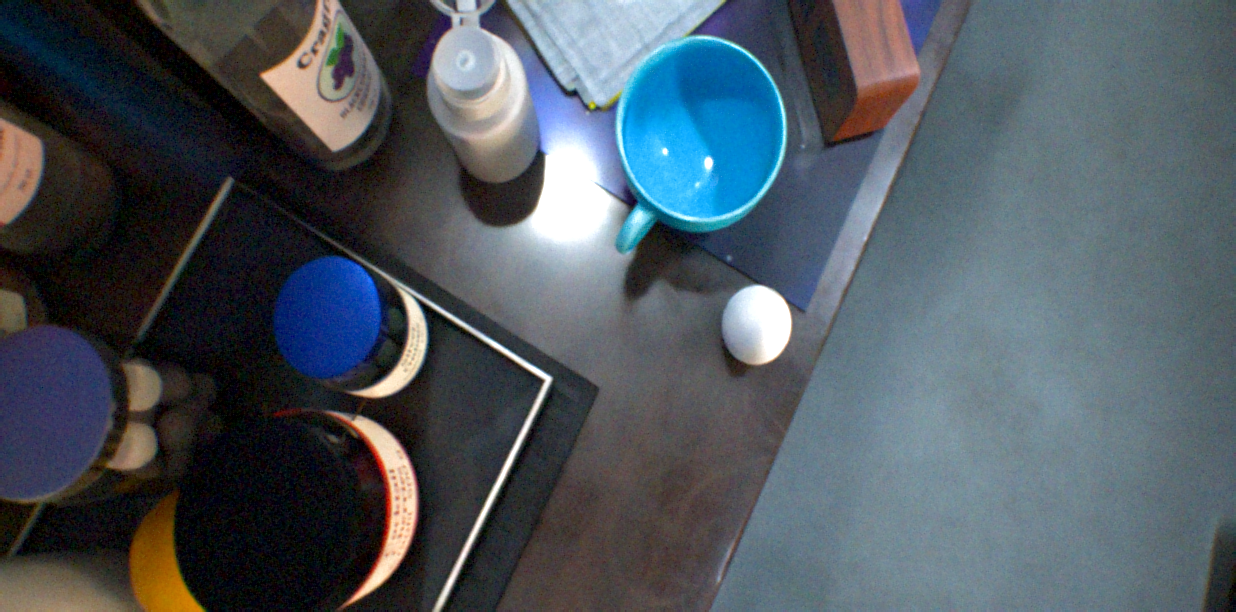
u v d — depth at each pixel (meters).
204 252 0.480
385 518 0.412
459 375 0.470
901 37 0.441
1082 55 1.620
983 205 1.566
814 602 1.440
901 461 1.483
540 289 0.490
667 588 0.462
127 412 0.354
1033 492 1.477
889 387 1.505
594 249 0.494
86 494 0.387
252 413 0.465
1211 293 1.542
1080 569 1.455
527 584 0.462
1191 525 1.471
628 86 0.439
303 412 0.409
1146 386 1.511
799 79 0.512
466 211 0.497
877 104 0.452
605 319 0.487
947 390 1.506
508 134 0.436
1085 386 1.510
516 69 0.429
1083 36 1.627
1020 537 1.463
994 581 1.450
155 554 0.388
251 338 0.472
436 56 0.400
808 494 1.471
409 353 0.424
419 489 0.447
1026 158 1.583
